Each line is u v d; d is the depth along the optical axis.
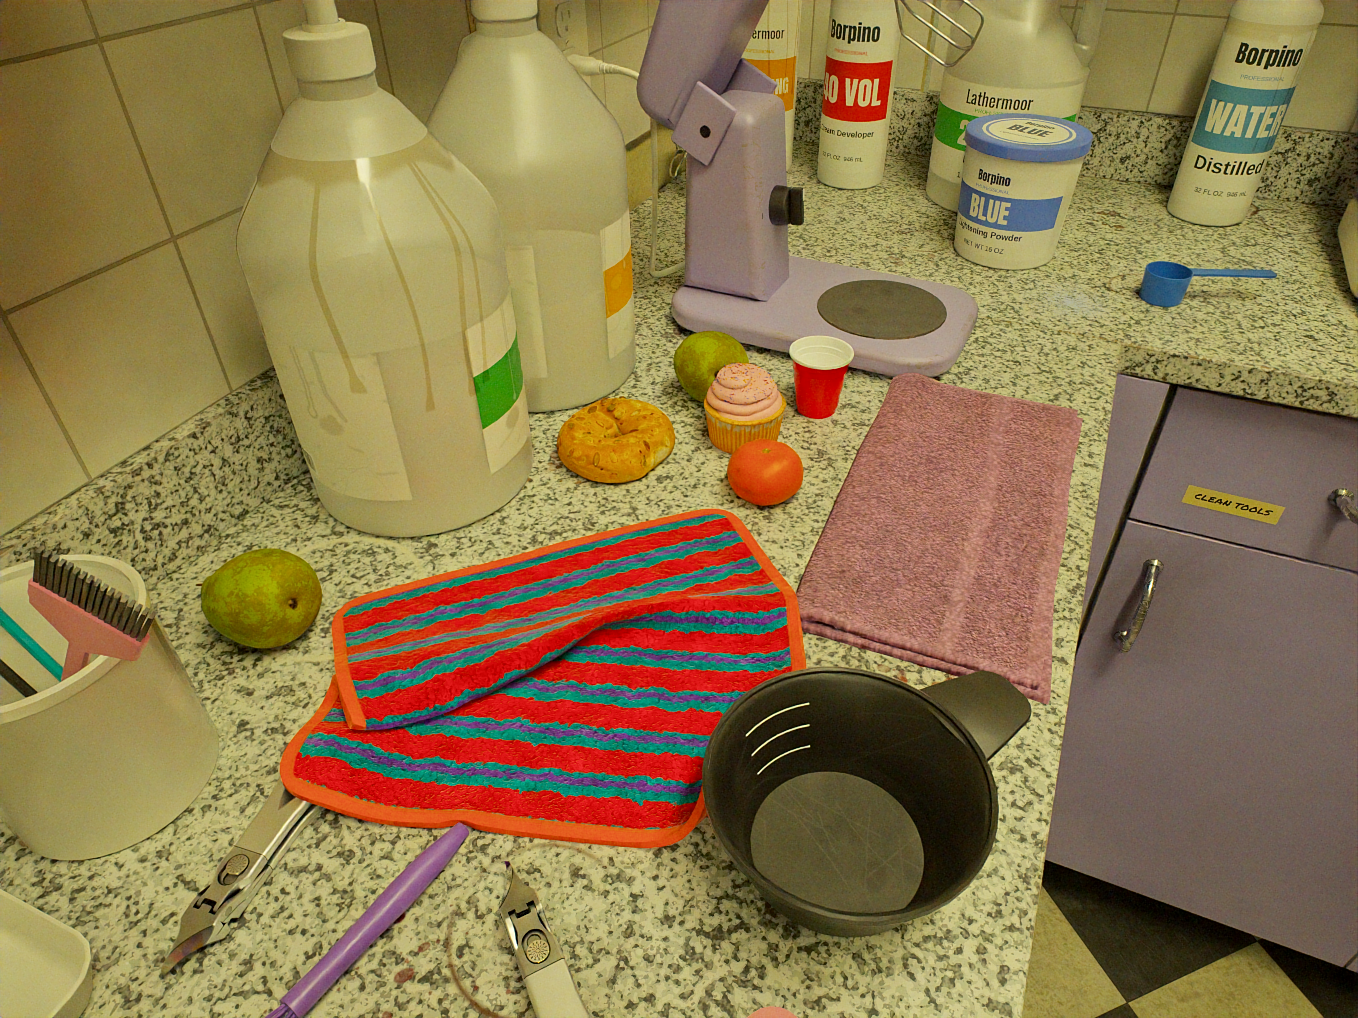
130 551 0.555
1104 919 1.334
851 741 0.454
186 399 0.577
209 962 0.392
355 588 0.575
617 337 0.728
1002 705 0.429
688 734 0.479
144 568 0.567
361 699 0.478
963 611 0.539
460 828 0.430
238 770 0.469
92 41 0.471
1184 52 1.053
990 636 0.522
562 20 0.838
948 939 0.397
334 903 0.412
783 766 0.454
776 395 0.673
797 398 0.720
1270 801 1.076
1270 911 1.181
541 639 0.504
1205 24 1.030
